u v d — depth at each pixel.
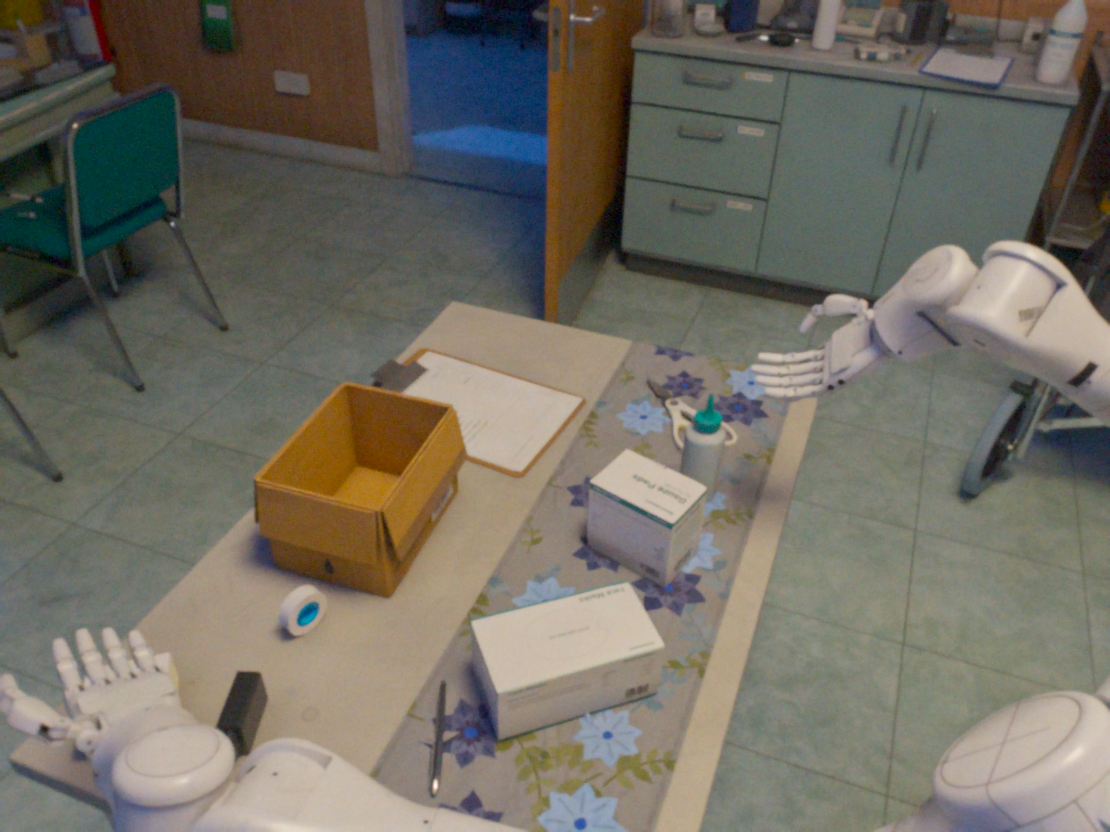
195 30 4.090
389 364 1.531
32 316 3.016
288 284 3.333
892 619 2.140
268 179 4.084
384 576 1.129
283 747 0.658
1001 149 2.717
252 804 0.602
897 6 3.051
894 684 1.994
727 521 1.280
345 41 3.855
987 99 2.656
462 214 3.843
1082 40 2.919
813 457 2.611
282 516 1.106
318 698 1.034
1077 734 0.422
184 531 2.314
